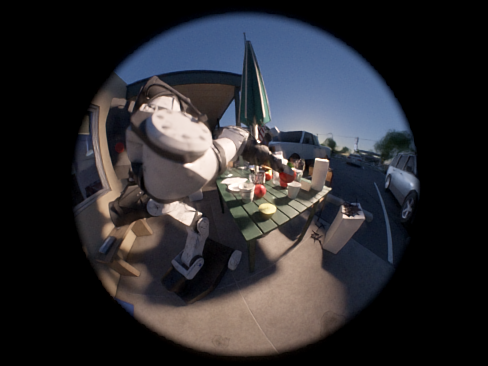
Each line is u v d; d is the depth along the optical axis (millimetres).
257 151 303
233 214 424
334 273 414
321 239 838
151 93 98
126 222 172
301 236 864
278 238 998
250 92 562
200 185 127
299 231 1041
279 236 1024
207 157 115
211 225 1256
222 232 1139
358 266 322
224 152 154
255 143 302
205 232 575
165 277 300
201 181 117
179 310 217
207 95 1529
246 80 499
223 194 616
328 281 374
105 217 327
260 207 415
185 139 64
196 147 74
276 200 515
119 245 295
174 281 309
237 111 1579
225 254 666
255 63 419
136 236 795
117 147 110
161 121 52
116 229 410
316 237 887
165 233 1006
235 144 232
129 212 186
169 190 99
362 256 381
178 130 63
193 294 330
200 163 101
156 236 914
